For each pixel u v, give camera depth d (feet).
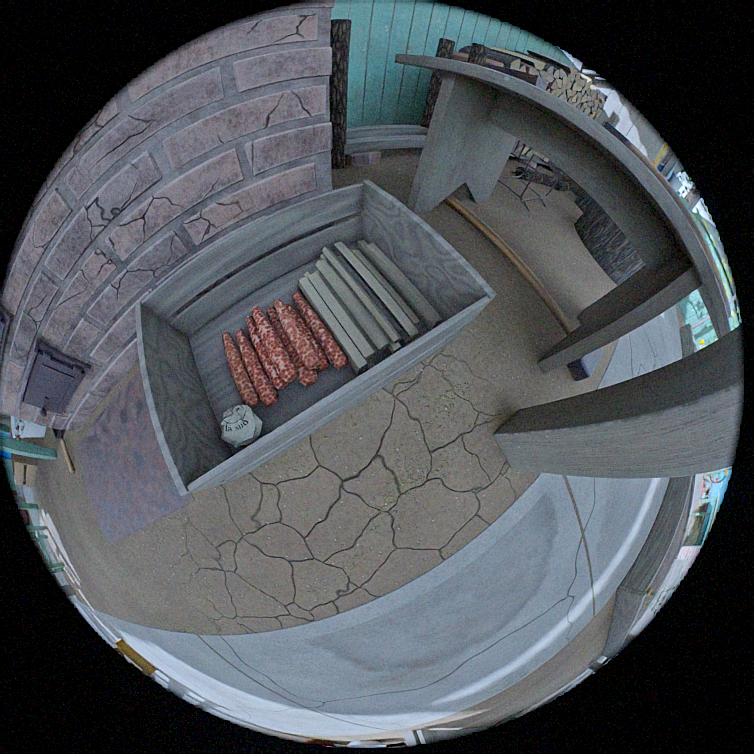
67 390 0.631
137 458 1.041
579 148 0.477
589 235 1.943
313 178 1.006
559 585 0.910
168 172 0.468
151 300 0.838
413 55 0.376
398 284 1.407
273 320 1.271
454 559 1.047
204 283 1.046
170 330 1.063
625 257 1.531
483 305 0.929
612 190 0.491
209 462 0.859
